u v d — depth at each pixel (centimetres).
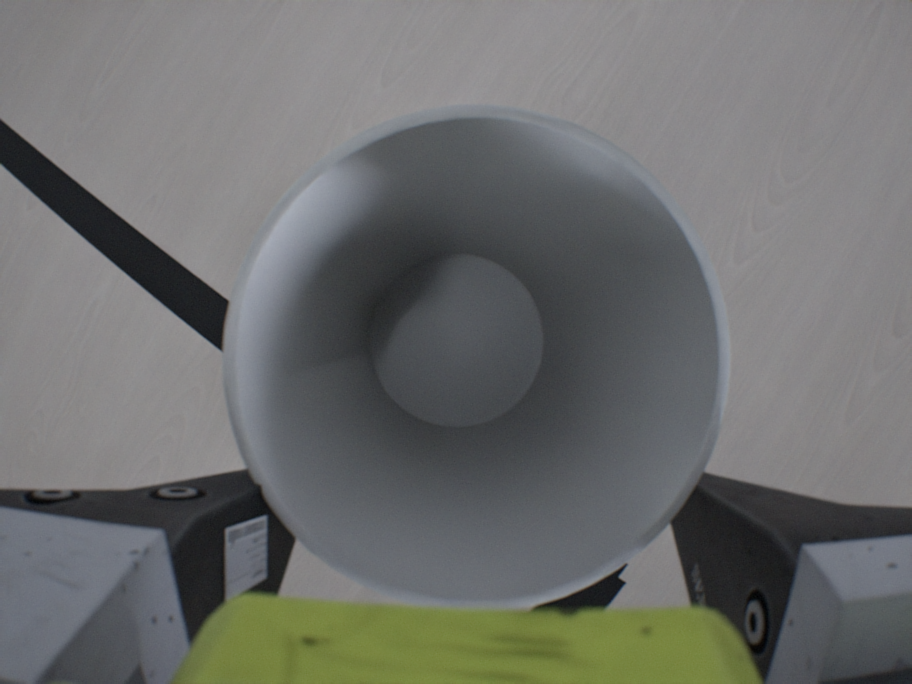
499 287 20.6
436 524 13.2
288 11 31.3
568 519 12.5
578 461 14.3
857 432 25.9
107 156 33.1
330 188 10.8
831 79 26.4
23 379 33.7
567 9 28.8
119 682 5.7
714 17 27.5
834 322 26.2
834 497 26.0
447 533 12.9
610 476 12.7
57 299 33.4
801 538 7.1
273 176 31.1
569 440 15.6
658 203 10.4
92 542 6.6
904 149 25.7
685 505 11.2
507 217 15.6
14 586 5.6
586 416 15.6
